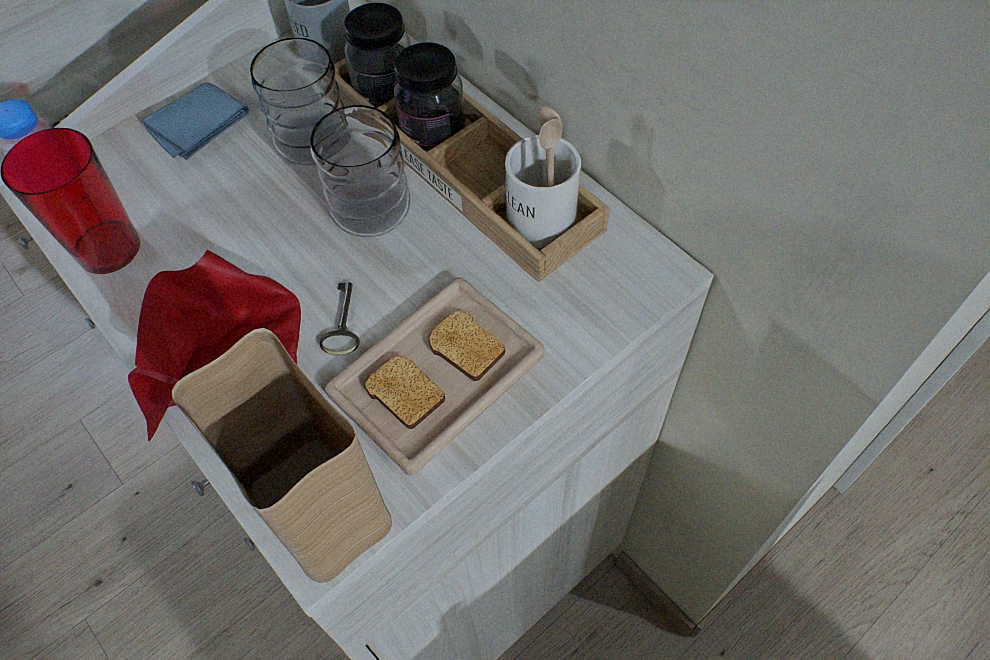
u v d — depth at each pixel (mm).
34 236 806
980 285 565
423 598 809
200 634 1496
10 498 1643
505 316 724
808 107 564
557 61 760
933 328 594
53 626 1510
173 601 1529
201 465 675
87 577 1556
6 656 1484
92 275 779
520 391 703
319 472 495
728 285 759
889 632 1468
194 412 551
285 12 938
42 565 1570
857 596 1502
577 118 790
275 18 934
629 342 726
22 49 1039
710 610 1419
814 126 570
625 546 1465
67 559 1575
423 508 651
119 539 1594
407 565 705
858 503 1594
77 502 1635
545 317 741
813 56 536
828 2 504
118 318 753
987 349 1764
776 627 1477
